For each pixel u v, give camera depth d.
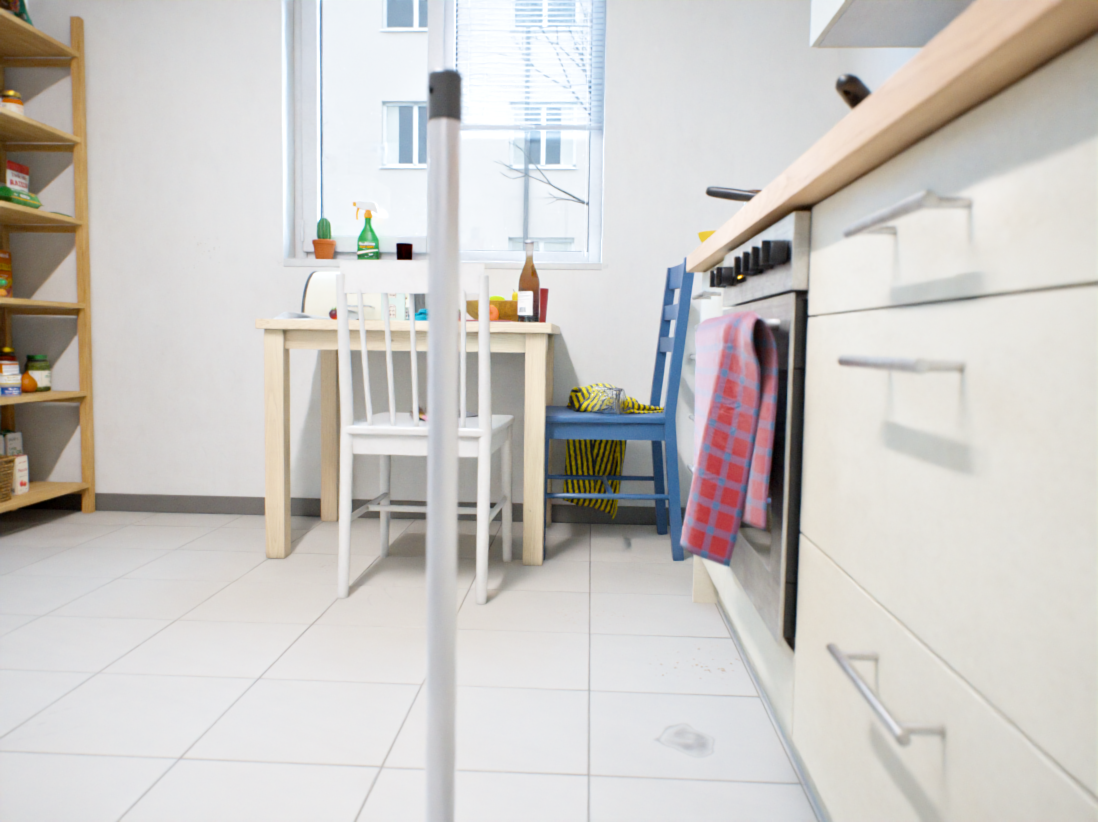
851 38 2.088
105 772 1.352
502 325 2.557
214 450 3.317
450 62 3.280
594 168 3.281
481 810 1.260
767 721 1.572
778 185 1.138
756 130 3.123
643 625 2.092
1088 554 0.487
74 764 1.375
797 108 3.109
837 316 0.994
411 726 1.529
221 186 3.240
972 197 0.643
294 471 3.306
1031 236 0.557
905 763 0.758
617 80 3.135
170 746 1.440
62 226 3.224
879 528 0.837
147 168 3.250
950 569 0.672
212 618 2.095
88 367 3.262
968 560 0.640
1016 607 0.568
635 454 3.233
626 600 2.294
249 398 3.295
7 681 1.698
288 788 1.313
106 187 3.263
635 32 3.119
